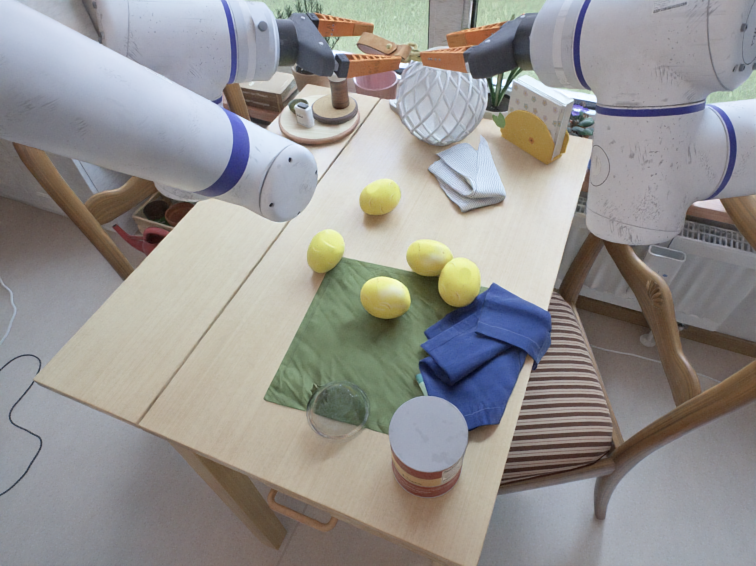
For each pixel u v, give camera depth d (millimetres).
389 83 1485
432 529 640
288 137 1153
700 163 509
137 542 1338
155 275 918
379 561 1290
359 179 1063
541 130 1034
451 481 643
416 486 636
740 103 529
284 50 678
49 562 1316
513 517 1343
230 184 562
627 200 530
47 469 1466
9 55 343
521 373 771
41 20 371
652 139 497
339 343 814
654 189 517
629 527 1320
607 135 523
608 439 983
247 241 963
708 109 517
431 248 846
